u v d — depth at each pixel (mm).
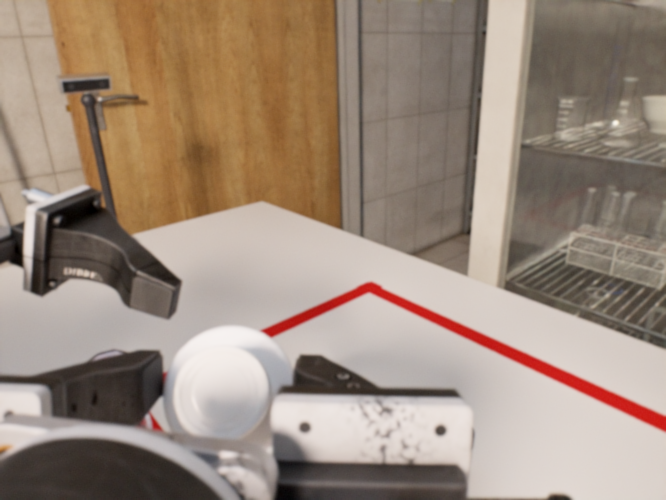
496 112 758
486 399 505
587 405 489
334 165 1979
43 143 1403
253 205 1199
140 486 64
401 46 2255
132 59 1373
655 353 567
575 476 408
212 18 1488
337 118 1920
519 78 719
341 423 99
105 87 869
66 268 225
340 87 1931
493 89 751
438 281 770
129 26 1343
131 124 1422
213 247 942
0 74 1287
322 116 1870
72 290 784
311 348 607
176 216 1596
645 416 470
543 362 560
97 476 62
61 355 608
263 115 1702
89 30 1282
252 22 1577
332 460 100
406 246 2701
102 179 913
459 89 2633
